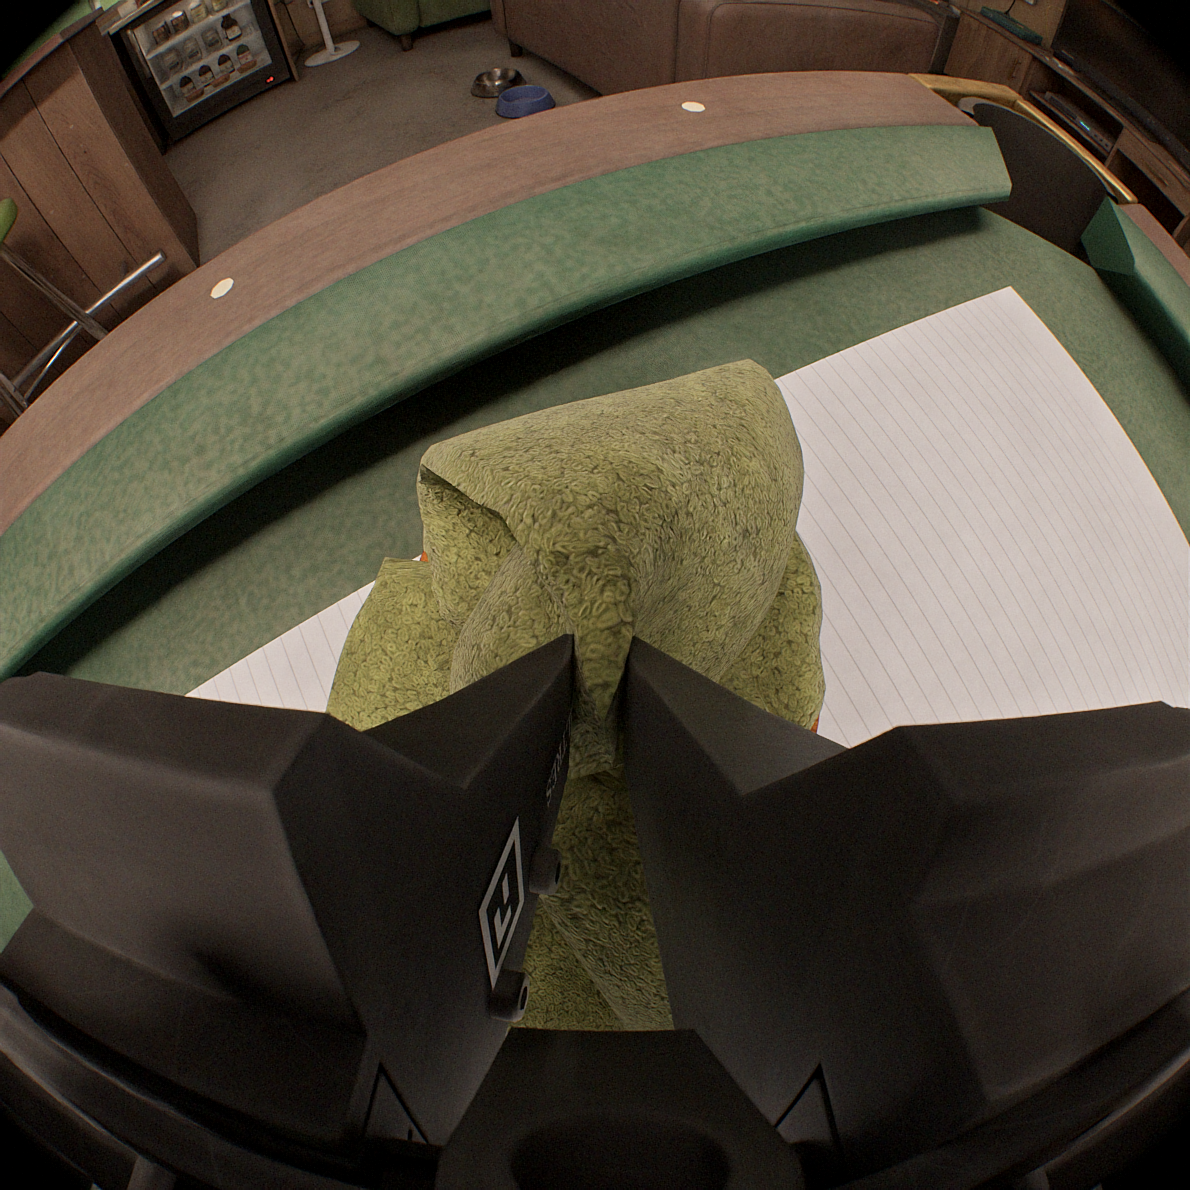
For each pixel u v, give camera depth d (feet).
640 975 0.294
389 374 0.532
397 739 0.174
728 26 2.689
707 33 2.757
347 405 0.530
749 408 0.450
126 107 2.706
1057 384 0.678
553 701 0.248
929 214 0.781
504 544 0.500
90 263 3.364
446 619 0.516
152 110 4.794
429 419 0.667
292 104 5.403
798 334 0.693
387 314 0.545
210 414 0.522
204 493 0.510
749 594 0.439
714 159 0.606
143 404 0.529
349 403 0.530
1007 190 0.654
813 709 0.495
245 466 0.516
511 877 0.192
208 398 0.525
